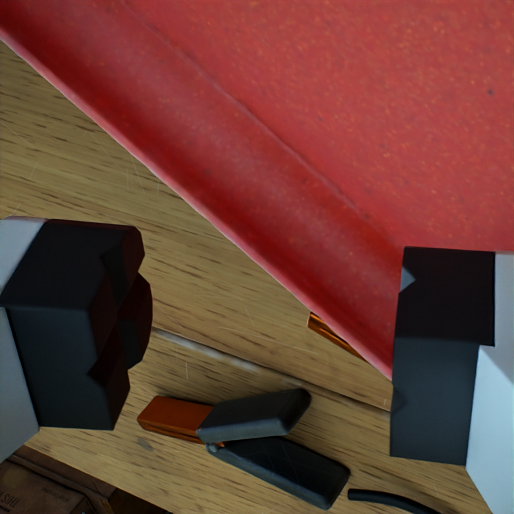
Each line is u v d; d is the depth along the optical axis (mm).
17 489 1859
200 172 251
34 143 333
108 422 107
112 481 514
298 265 253
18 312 98
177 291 350
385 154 235
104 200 334
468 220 235
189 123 251
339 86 228
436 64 209
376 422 338
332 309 253
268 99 244
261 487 423
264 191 253
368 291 256
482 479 100
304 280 253
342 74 225
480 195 228
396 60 214
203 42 242
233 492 442
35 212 365
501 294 98
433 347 94
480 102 210
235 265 319
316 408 353
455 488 339
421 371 96
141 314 115
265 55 234
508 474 94
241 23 231
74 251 105
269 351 344
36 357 102
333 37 219
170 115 251
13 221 109
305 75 232
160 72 250
